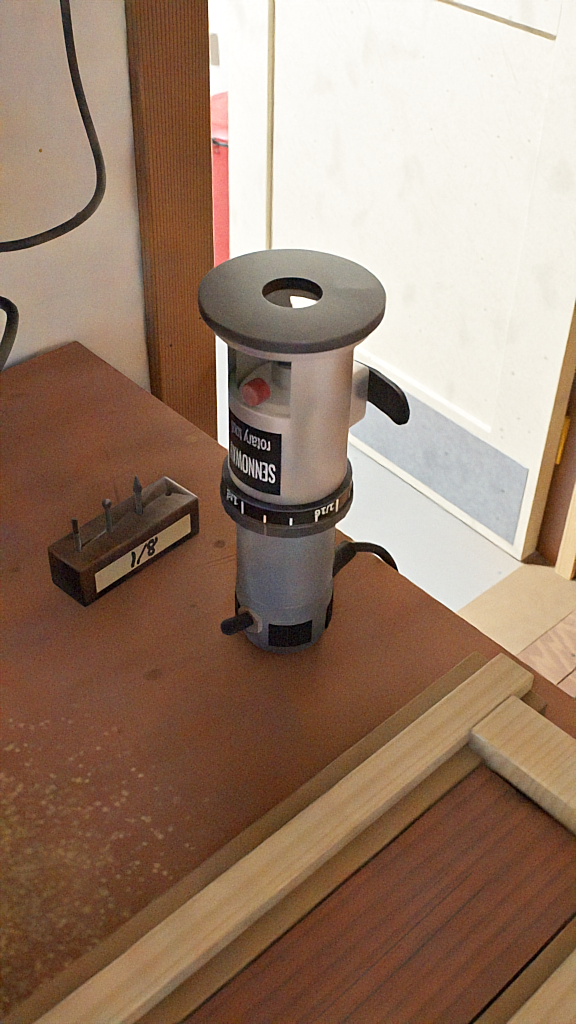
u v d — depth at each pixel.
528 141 1.569
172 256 0.839
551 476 1.865
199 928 0.419
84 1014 0.393
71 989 0.410
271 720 0.560
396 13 1.658
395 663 0.591
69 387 0.777
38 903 0.481
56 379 0.784
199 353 0.913
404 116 1.733
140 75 0.741
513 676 0.518
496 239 1.692
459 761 0.492
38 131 0.726
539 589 1.897
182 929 0.418
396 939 0.429
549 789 0.469
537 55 1.498
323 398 0.482
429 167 1.737
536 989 0.414
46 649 0.592
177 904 0.437
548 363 1.698
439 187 1.738
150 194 0.796
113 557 0.613
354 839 0.461
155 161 0.784
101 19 0.717
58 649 0.592
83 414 0.753
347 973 0.418
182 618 0.612
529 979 0.417
